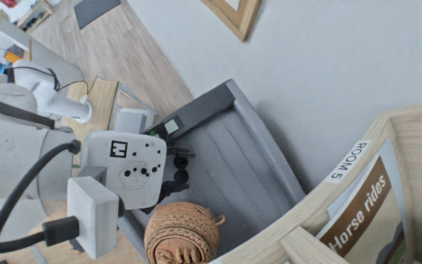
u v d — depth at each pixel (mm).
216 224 206
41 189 81
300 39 175
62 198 99
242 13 229
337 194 81
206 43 471
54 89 387
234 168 277
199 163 278
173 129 252
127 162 149
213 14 321
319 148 269
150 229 180
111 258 418
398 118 80
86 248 52
